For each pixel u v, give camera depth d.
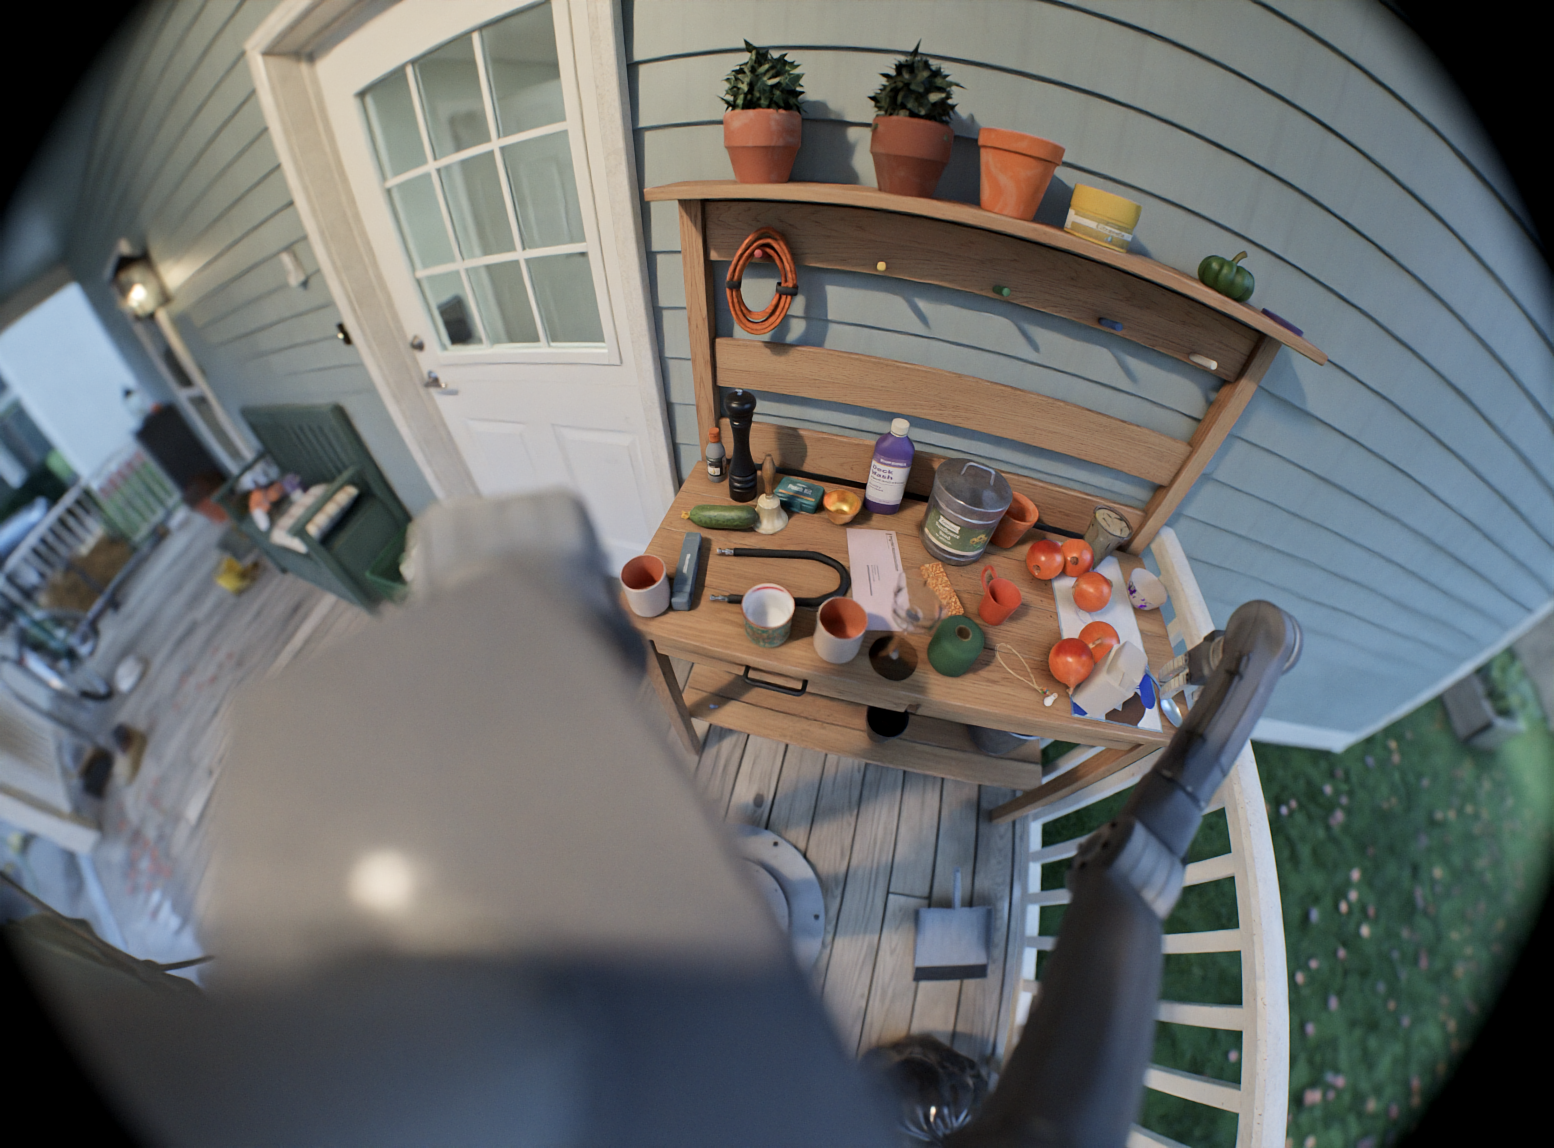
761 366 0.840
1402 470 0.444
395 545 1.740
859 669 0.701
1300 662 0.957
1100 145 0.404
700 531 0.892
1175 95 0.301
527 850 0.091
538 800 0.099
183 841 0.905
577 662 0.124
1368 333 0.354
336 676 0.116
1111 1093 0.119
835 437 0.924
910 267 0.623
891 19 0.366
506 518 0.231
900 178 0.464
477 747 0.106
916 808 1.313
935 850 1.234
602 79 0.473
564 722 0.113
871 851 1.233
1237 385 0.526
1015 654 0.715
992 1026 0.869
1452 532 0.424
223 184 0.587
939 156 0.429
